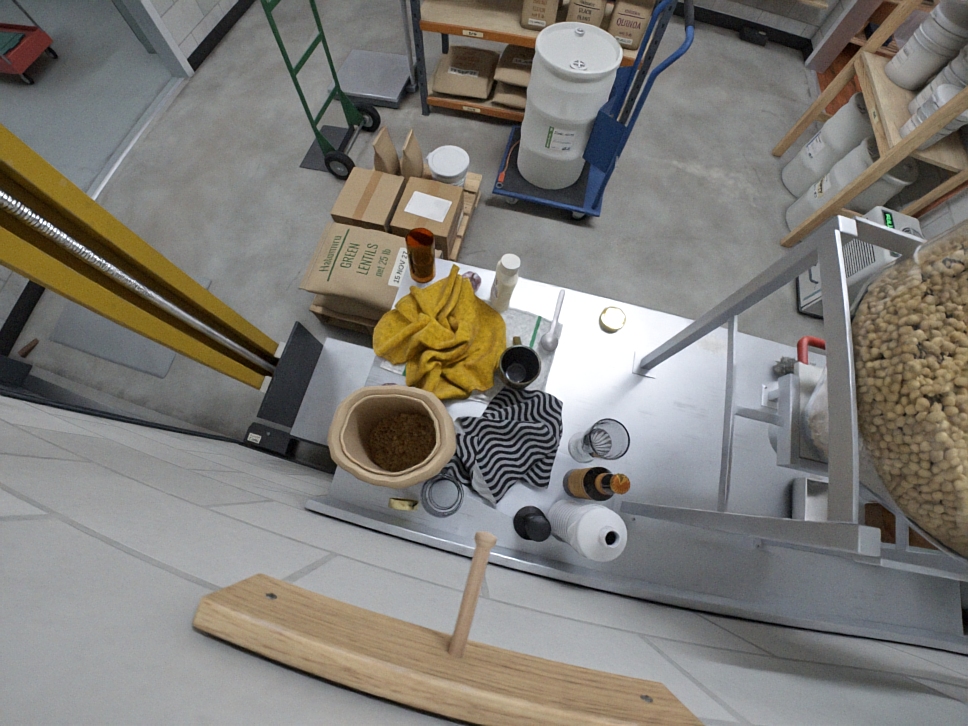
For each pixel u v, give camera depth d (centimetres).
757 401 81.6
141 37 243.3
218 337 107.7
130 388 173.1
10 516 23.3
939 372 25.7
